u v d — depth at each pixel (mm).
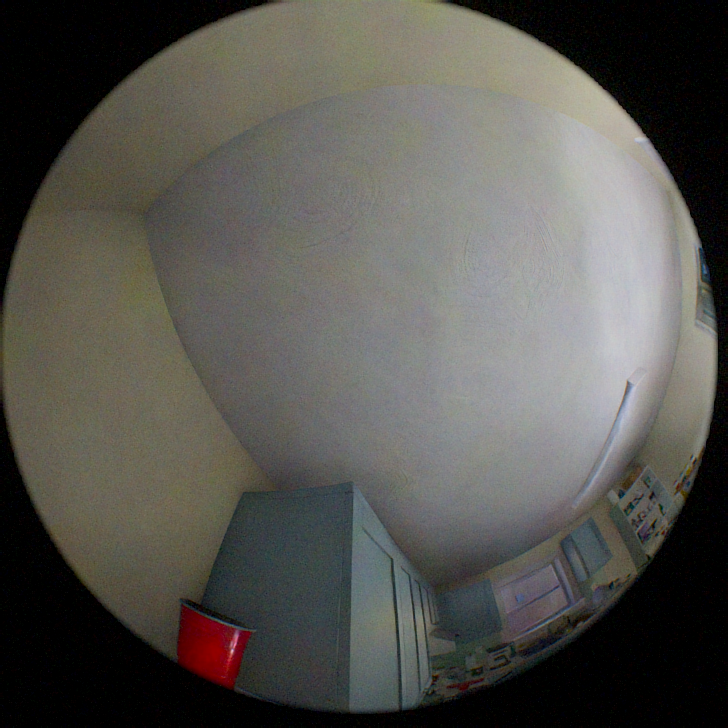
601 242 319
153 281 366
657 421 696
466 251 372
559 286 383
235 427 525
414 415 502
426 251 376
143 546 136
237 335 434
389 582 363
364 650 113
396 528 717
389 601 300
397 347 443
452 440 534
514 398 491
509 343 438
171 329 413
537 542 1213
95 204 135
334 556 266
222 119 198
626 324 401
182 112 119
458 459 563
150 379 322
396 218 355
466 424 516
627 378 488
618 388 504
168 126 128
